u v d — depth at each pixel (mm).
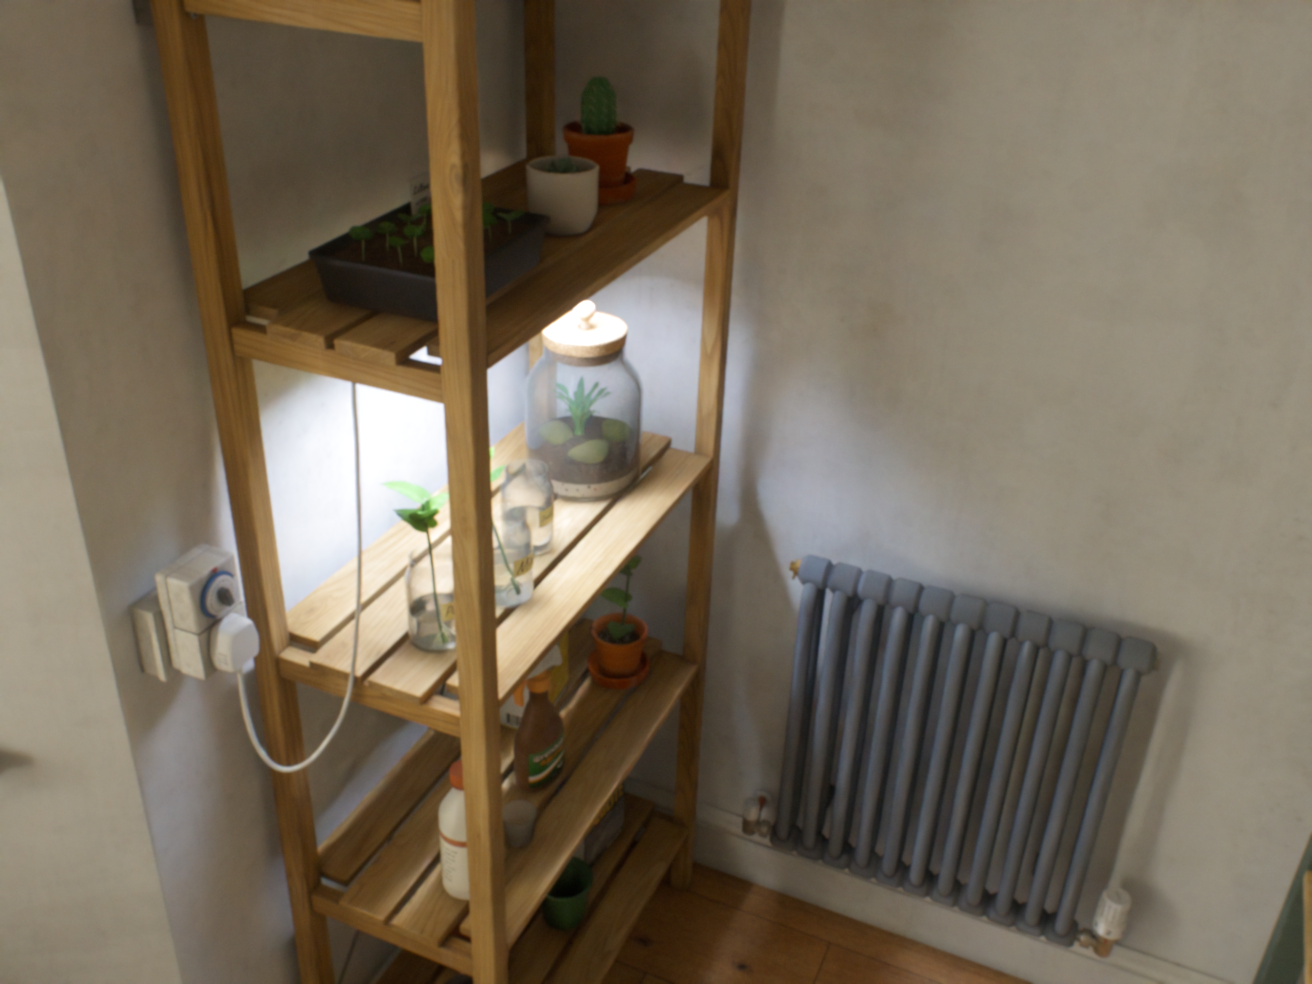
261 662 1438
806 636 1905
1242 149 1471
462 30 992
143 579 1283
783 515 1957
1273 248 1504
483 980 1535
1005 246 1632
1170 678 1809
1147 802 1917
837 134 1657
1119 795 1932
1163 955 2032
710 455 1851
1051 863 1907
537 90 1705
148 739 1347
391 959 1987
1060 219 1589
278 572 1397
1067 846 2014
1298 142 1445
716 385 1794
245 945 1611
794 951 2188
